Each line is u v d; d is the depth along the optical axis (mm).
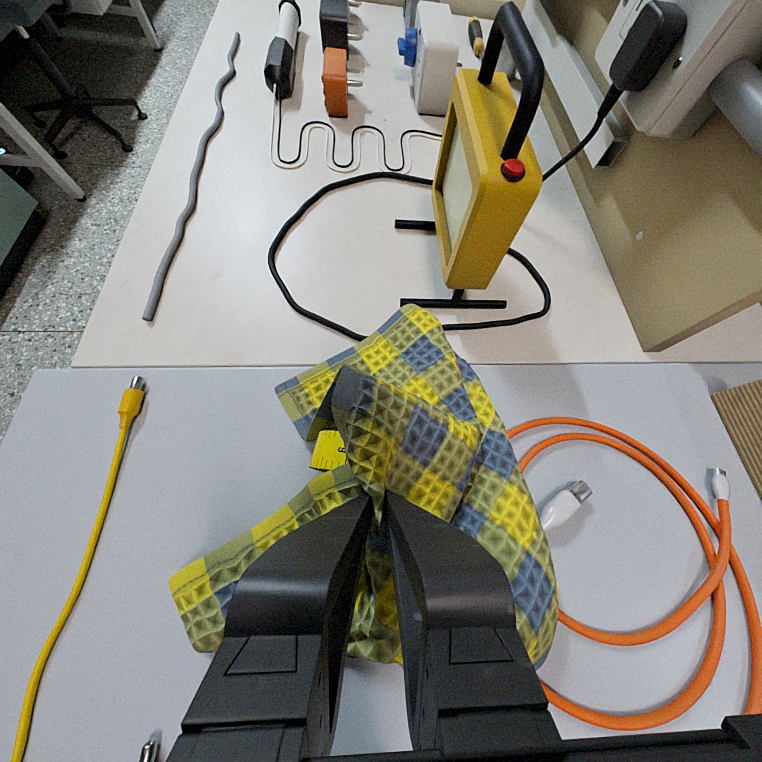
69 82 1500
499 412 208
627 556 181
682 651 164
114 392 185
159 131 1431
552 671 155
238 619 56
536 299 279
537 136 387
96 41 1662
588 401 219
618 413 218
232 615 56
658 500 196
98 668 137
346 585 95
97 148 1342
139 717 132
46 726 128
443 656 54
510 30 145
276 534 152
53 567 149
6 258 1033
